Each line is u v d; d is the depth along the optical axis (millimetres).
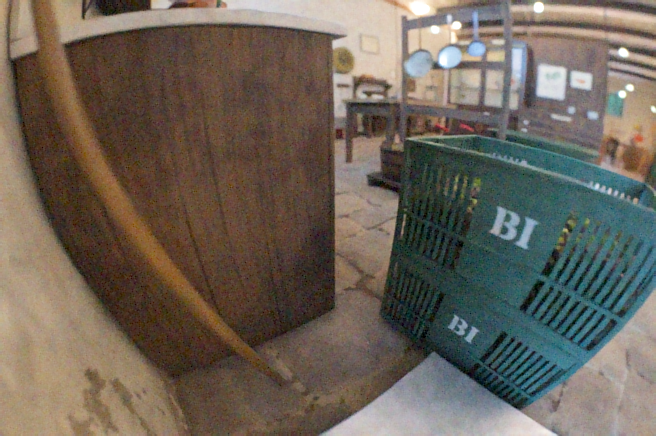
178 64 300
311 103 463
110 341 327
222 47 325
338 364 596
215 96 357
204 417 420
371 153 3200
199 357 545
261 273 559
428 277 537
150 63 274
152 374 431
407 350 625
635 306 157
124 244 354
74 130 151
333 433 348
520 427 275
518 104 2638
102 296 350
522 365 350
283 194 512
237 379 540
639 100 4245
